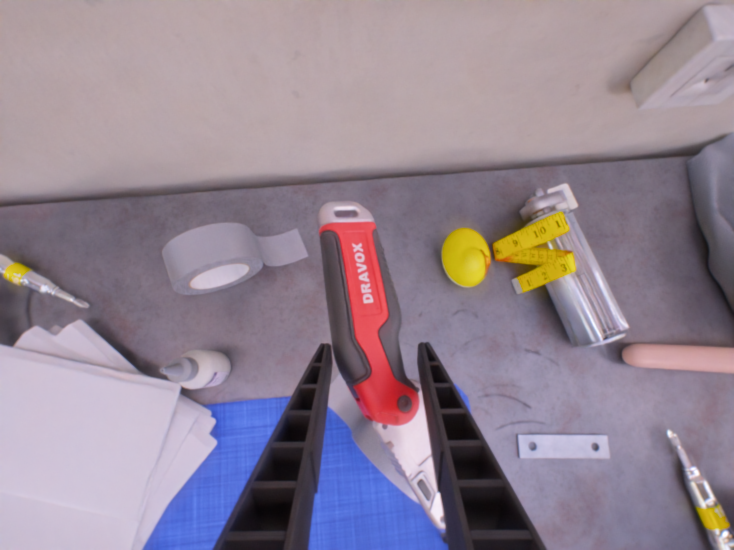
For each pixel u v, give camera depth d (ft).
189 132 1.294
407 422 0.553
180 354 1.418
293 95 1.166
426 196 1.591
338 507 1.307
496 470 0.380
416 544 1.288
